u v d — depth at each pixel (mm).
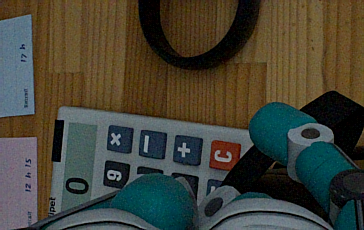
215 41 507
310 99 465
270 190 361
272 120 250
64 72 591
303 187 382
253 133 256
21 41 619
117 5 560
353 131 407
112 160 536
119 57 558
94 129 542
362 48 446
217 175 487
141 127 522
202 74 513
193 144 492
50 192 599
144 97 543
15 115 622
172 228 167
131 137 524
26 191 613
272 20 482
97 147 542
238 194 192
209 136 490
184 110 522
